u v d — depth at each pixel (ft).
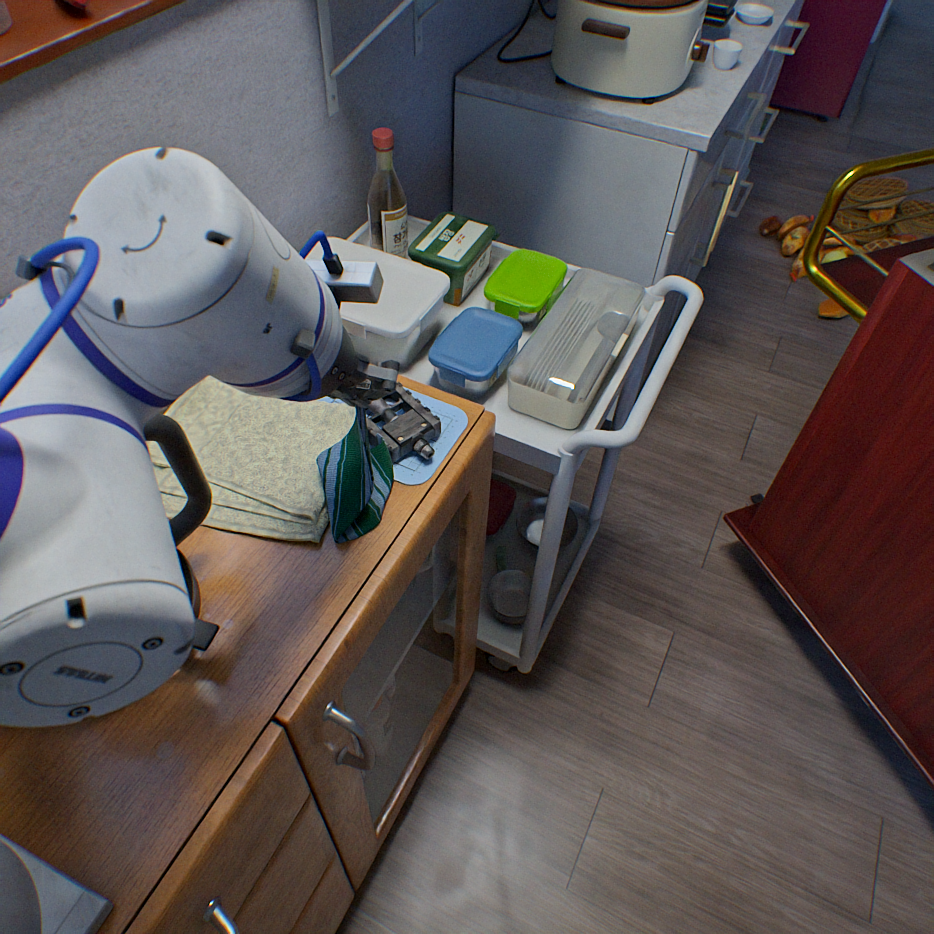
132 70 2.534
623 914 4.096
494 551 5.130
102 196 1.260
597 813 4.432
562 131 4.514
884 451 3.927
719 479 6.147
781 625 5.284
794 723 4.824
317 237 1.812
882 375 3.804
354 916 4.053
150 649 1.099
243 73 3.006
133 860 1.868
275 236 1.401
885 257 4.251
